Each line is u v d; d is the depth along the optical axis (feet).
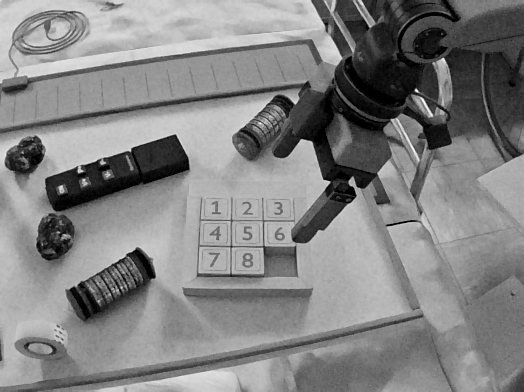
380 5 8.458
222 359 1.983
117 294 2.056
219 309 2.128
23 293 2.105
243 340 2.057
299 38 4.633
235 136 2.534
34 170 2.480
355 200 2.477
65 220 2.219
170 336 2.047
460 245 6.138
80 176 2.384
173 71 4.283
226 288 2.120
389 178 3.767
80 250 2.244
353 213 2.434
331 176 1.728
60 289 2.130
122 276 2.055
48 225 2.193
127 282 2.065
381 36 1.601
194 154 2.586
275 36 4.637
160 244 2.286
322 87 1.815
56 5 4.815
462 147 7.050
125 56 4.396
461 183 6.684
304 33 4.682
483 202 6.526
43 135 2.612
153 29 4.615
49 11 4.718
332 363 2.848
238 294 2.153
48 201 2.381
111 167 2.424
